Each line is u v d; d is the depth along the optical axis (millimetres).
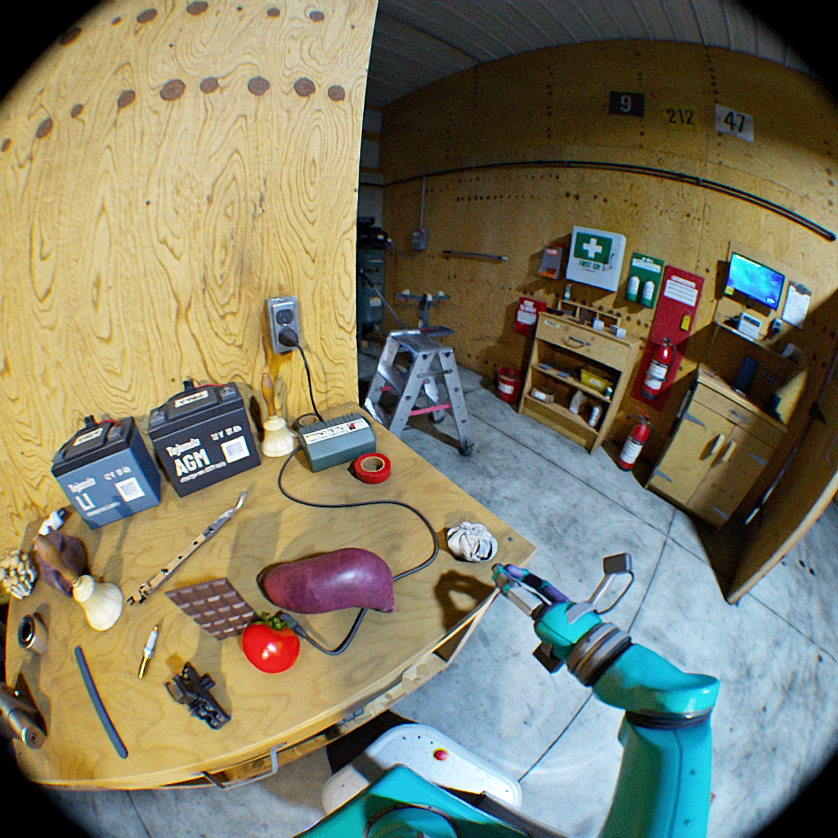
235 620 237
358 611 309
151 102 141
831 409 560
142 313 340
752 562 879
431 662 753
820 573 686
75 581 167
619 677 135
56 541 189
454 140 2281
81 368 286
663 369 1654
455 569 370
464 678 855
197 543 345
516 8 608
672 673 113
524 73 1355
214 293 419
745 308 1084
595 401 2301
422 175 2805
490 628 1039
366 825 156
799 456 862
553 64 1128
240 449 468
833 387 569
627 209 1494
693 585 1068
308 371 464
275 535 389
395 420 1631
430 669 732
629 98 942
